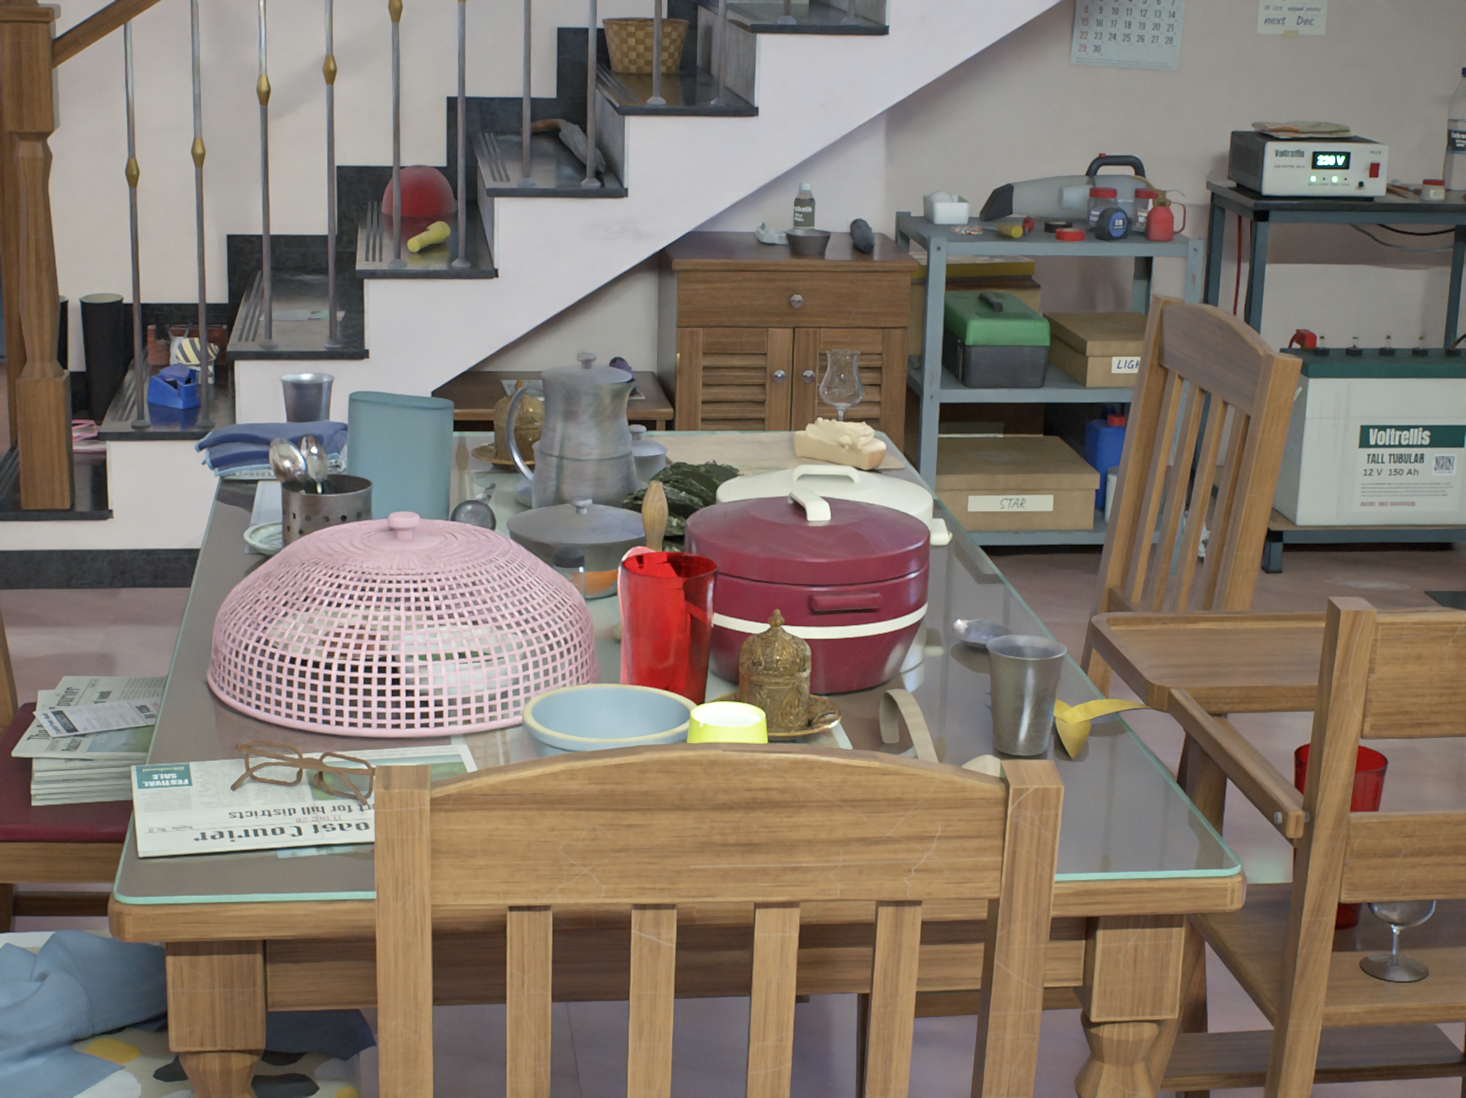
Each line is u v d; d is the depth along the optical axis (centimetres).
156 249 627.4
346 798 214.0
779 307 546.2
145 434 532.3
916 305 610.4
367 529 249.0
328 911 196.3
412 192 604.4
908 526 249.1
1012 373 556.9
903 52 532.5
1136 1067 215.2
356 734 230.3
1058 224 562.3
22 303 525.3
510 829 159.3
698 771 159.4
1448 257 669.7
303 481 272.5
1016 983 166.2
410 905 160.0
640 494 287.2
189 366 579.4
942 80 640.6
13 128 513.5
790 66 530.3
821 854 161.7
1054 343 583.7
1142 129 650.3
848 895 162.6
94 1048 237.7
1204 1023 321.5
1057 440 596.3
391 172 628.3
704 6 600.5
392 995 162.4
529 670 234.9
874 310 549.0
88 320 602.3
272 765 212.7
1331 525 577.2
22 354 629.1
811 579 239.4
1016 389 556.7
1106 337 562.0
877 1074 169.3
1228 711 248.1
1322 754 214.7
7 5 508.9
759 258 543.1
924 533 248.3
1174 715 245.1
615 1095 327.7
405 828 157.9
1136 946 210.2
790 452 341.4
